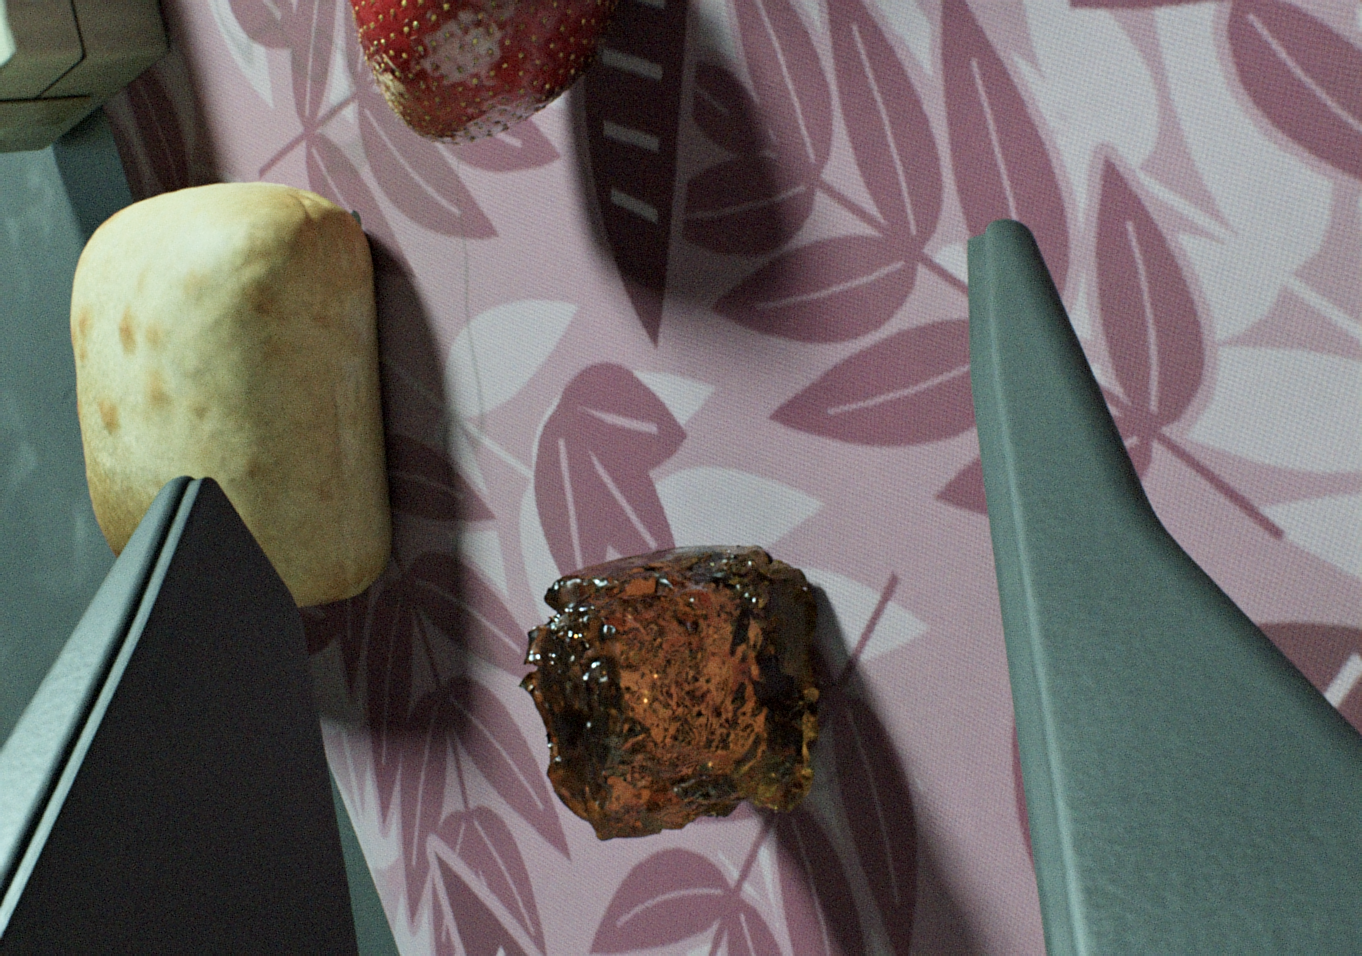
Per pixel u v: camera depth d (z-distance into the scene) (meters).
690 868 0.411
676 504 0.399
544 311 0.419
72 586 0.589
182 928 0.126
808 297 0.366
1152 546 0.099
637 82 0.389
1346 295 0.291
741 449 0.383
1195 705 0.091
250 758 0.135
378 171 0.453
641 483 0.405
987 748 0.351
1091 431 0.107
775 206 0.368
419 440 0.456
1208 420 0.310
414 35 0.365
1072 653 0.096
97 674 0.126
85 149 0.547
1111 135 0.315
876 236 0.352
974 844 0.356
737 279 0.378
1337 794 0.085
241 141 0.490
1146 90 0.310
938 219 0.342
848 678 0.372
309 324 0.443
